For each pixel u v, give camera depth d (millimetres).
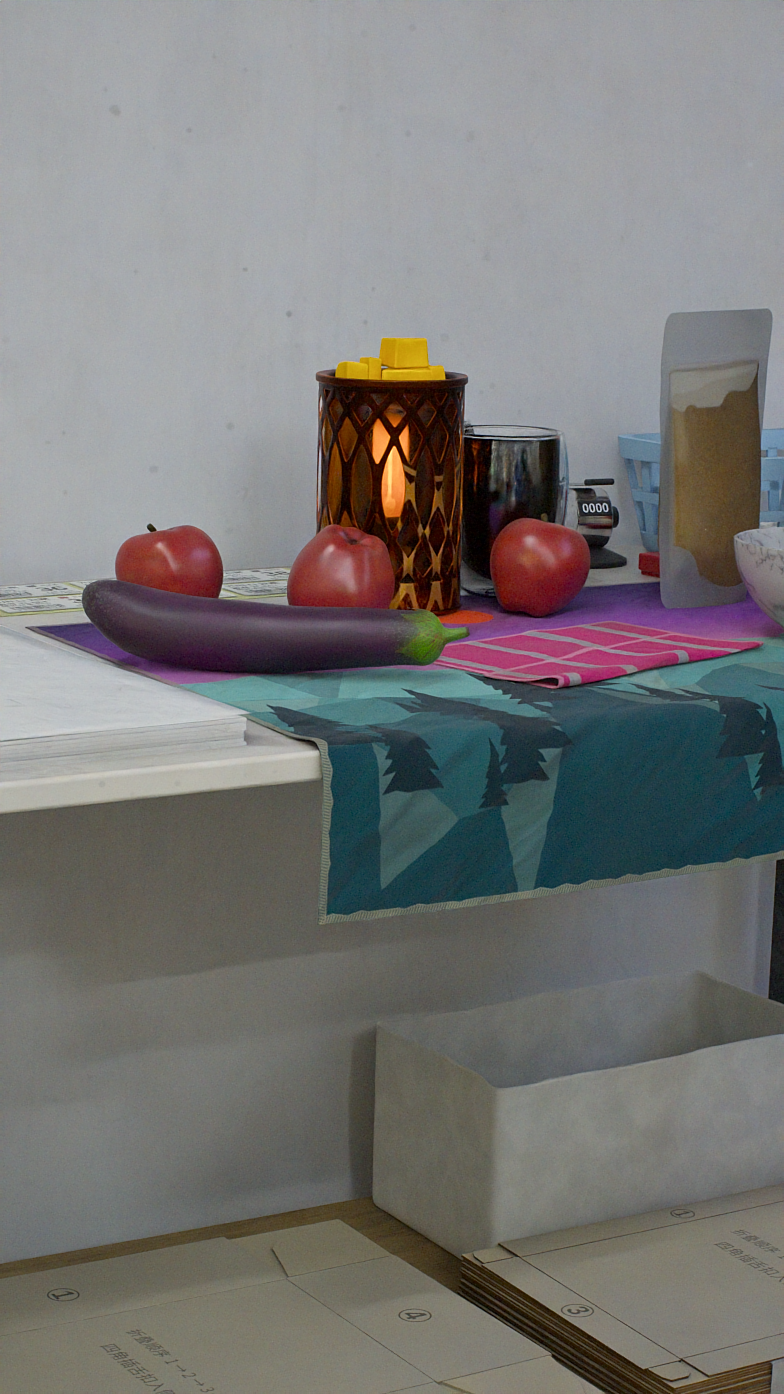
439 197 2077
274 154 2001
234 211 1994
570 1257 1956
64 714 1433
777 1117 2109
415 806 1453
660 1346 1807
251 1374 1753
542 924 2251
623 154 2153
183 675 1617
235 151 1985
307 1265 1933
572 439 2178
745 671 1668
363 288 2059
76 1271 1910
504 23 2077
